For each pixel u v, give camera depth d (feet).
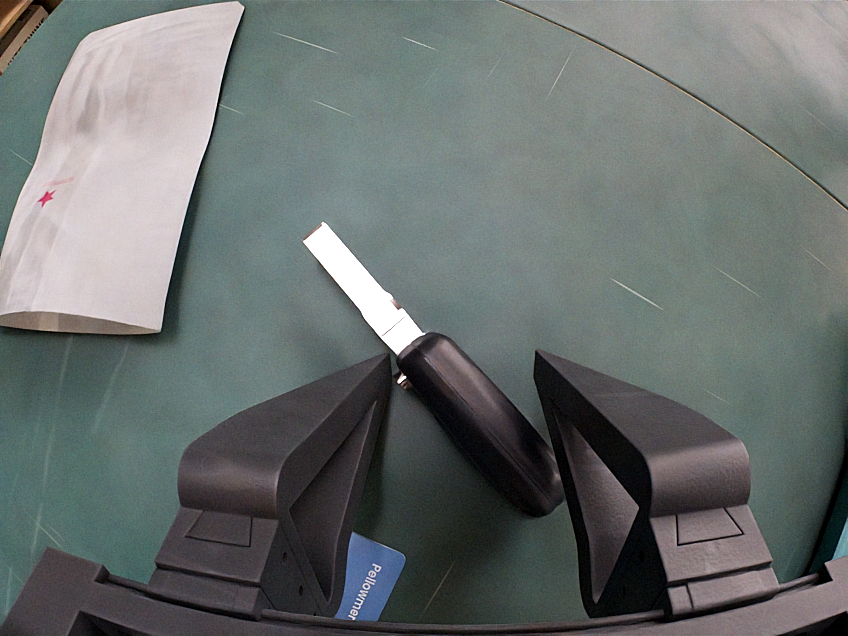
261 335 0.511
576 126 0.558
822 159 0.556
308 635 0.181
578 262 0.524
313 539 0.329
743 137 0.560
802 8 0.628
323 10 0.600
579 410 0.332
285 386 0.501
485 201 0.538
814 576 0.173
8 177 0.562
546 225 0.533
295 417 0.301
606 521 0.320
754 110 0.570
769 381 0.495
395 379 0.467
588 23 0.594
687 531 0.205
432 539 0.469
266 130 0.560
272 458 0.244
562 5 0.601
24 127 0.580
